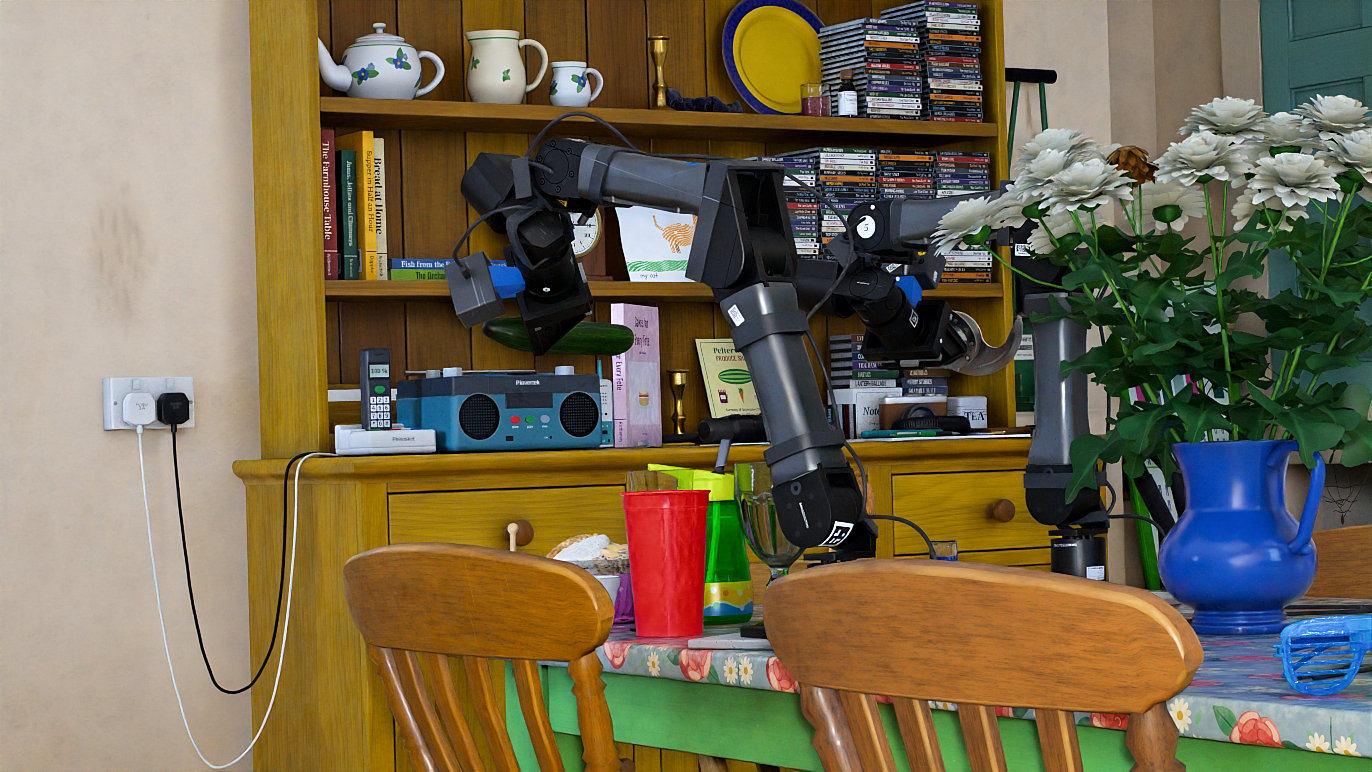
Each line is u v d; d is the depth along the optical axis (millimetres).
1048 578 1866
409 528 4661
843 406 5429
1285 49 6618
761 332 2837
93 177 4926
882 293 3433
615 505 4860
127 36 4965
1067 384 3284
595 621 2442
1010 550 5288
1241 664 2406
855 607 2026
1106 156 2931
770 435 2838
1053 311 2840
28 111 4870
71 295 4899
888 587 1983
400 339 5154
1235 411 2693
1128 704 1837
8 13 4857
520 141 5290
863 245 3459
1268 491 2748
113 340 4935
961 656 1937
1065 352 3285
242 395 5054
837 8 5663
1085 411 3308
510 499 4758
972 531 5244
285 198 4919
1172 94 6974
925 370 5632
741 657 2693
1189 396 2690
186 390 4957
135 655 4939
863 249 3454
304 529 4803
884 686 2020
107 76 4944
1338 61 6478
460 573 2552
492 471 4731
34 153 4873
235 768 5026
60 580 4874
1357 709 1995
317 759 4775
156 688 4956
